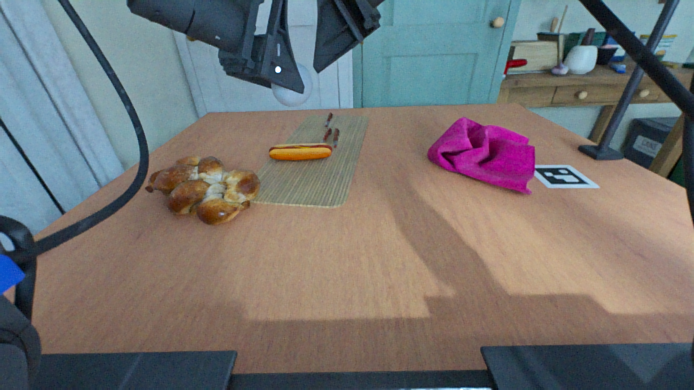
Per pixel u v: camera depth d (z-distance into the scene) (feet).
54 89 1.919
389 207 1.632
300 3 3.162
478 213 1.557
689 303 1.049
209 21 1.039
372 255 1.310
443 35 3.381
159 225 1.556
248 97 3.727
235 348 0.959
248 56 1.142
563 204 1.603
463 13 3.273
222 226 1.531
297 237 1.434
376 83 3.671
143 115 2.813
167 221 1.585
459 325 1.004
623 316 1.014
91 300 1.145
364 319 1.036
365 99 3.779
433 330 0.991
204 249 1.381
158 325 1.041
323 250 1.349
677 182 5.051
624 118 5.838
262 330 1.012
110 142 2.414
